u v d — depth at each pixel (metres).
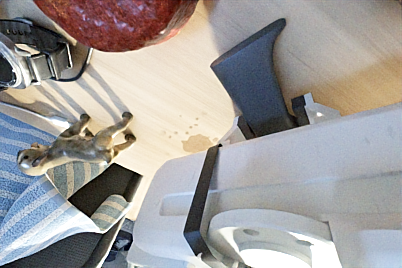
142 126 0.226
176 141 0.235
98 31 0.094
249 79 0.124
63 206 0.225
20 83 0.140
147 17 0.086
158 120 0.215
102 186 0.323
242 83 0.126
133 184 0.347
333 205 0.071
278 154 0.101
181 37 0.149
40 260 0.243
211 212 0.101
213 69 0.126
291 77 0.156
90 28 0.093
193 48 0.153
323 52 0.140
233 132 0.157
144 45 0.102
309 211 0.074
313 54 0.142
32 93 0.219
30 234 0.212
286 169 0.091
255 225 0.067
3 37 0.120
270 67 0.118
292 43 0.139
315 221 0.065
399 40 0.127
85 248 0.272
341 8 0.121
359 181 0.072
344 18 0.124
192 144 0.233
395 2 0.115
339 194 0.073
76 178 0.273
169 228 0.105
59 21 0.094
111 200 0.310
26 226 0.209
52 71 0.146
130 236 2.460
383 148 0.074
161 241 0.103
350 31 0.128
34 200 0.217
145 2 0.082
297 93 0.165
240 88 0.129
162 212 0.123
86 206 0.296
